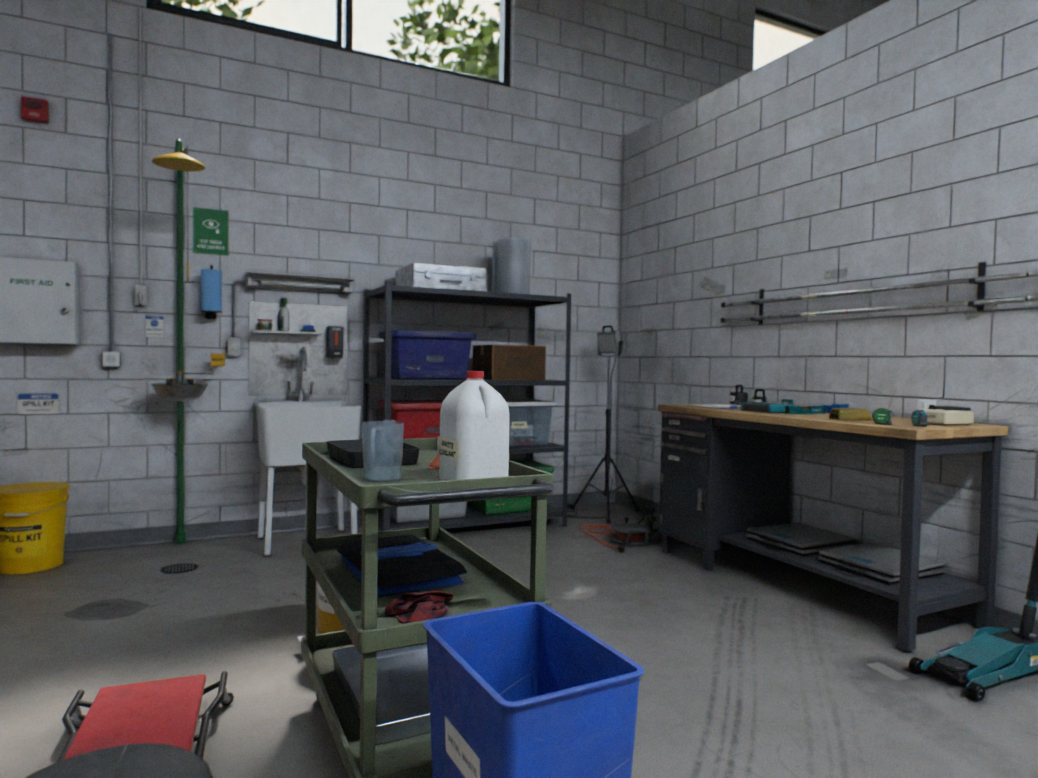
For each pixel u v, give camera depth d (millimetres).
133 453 4068
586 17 5328
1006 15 2932
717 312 4538
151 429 4105
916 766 1937
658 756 1965
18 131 3759
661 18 5645
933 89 3219
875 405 3493
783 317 3972
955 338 3128
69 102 3858
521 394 5206
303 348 4287
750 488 3845
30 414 3841
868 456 3529
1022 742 2071
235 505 4333
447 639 1408
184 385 3830
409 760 1635
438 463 1988
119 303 4005
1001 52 2950
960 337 3108
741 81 4338
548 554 4033
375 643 1493
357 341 4635
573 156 5326
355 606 1745
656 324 5130
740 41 6033
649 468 5210
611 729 1157
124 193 3995
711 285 4590
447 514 4456
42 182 3817
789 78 3992
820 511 3798
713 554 3768
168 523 4166
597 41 5381
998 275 2916
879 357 3474
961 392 3104
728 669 2538
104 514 4019
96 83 3912
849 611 3167
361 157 4597
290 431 3896
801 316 3856
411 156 4750
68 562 3719
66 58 3844
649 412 5209
